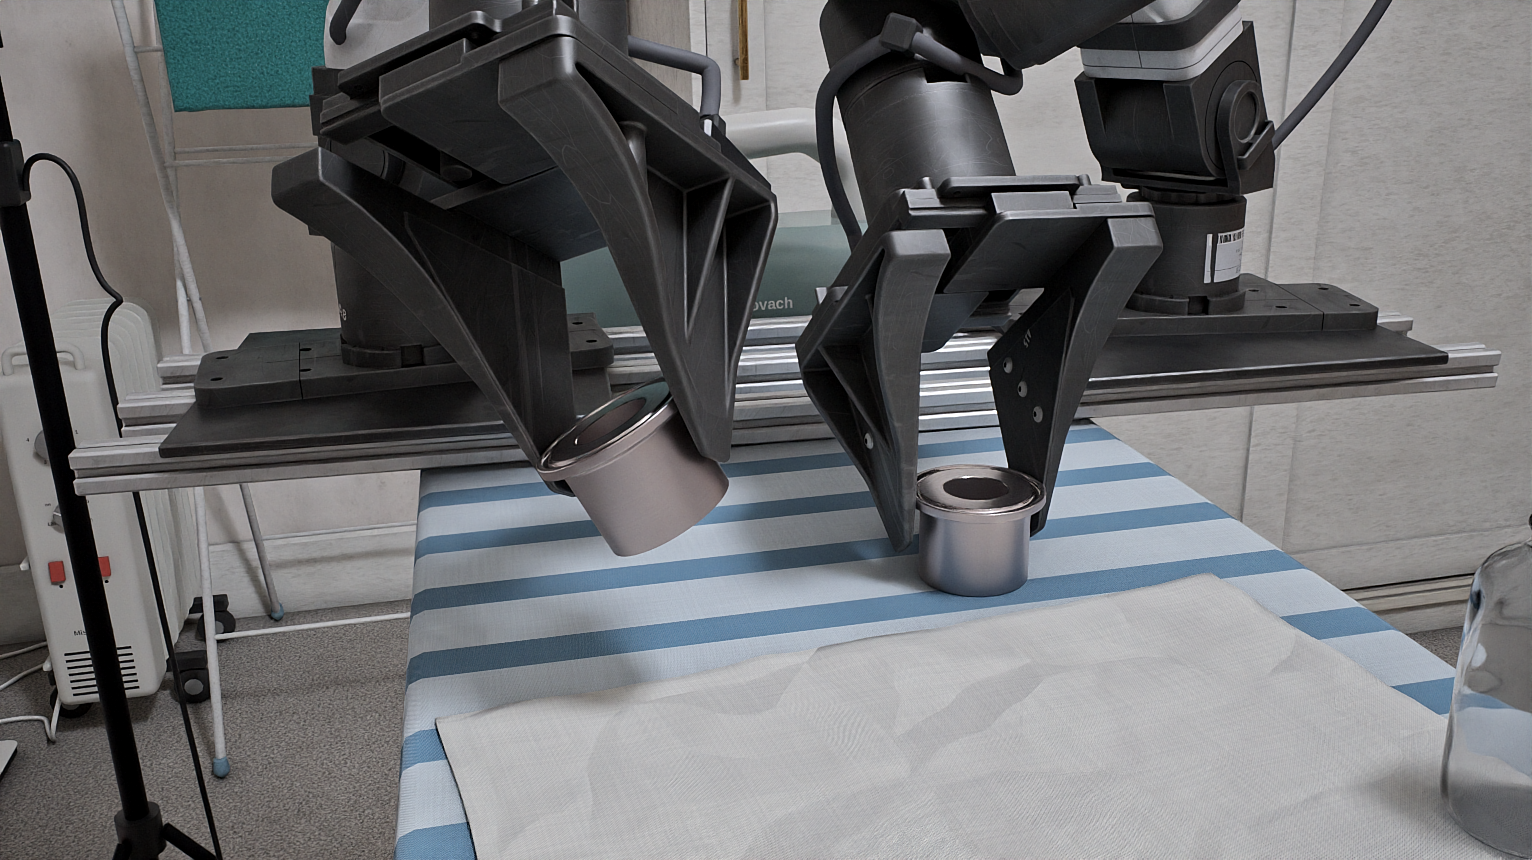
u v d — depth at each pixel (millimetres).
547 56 307
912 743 380
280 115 2140
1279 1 1819
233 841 1748
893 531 479
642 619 460
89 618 1159
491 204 386
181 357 725
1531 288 2092
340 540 2371
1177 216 688
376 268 369
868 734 384
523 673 426
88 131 2086
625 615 464
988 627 444
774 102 1710
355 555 2381
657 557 509
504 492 578
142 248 2157
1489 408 2147
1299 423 2076
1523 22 1941
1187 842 335
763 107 1701
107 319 1074
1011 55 472
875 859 330
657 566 502
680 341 361
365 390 633
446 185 610
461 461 606
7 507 2239
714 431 370
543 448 391
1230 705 396
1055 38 467
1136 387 652
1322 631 442
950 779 363
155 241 2158
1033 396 489
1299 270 1949
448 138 348
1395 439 2126
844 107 495
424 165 386
